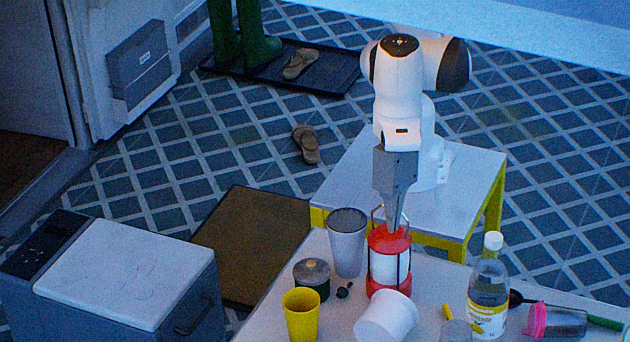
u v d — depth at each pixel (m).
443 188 2.523
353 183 2.567
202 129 4.010
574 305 2.093
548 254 3.281
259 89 4.207
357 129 3.922
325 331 2.099
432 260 2.239
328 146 3.849
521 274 3.219
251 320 2.142
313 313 2.000
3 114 4.088
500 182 2.642
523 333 2.015
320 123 3.974
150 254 2.827
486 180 2.534
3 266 2.843
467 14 0.688
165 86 4.098
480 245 3.343
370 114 3.996
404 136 1.724
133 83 3.904
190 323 2.806
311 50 4.320
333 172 2.610
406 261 2.079
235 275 3.306
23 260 2.855
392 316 1.982
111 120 3.961
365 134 2.731
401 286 2.108
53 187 3.796
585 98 3.978
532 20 0.680
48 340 2.909
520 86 4.078
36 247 2.895
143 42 3.881
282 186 3.678
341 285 2.202
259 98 4.153
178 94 4.232
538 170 3.633
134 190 3.736
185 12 4.346
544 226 3.391
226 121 4.040
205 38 4.586
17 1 3.654
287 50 4.436
